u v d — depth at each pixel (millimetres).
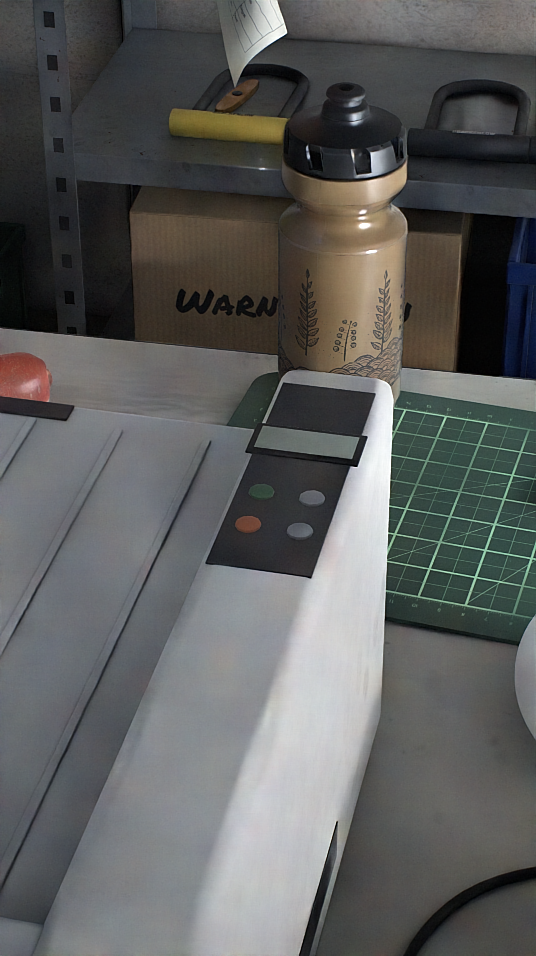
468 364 2435
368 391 786
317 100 2293
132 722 620
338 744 763
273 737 615
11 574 740
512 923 807
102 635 708
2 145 2656
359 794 872
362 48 2432
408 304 2255
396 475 1083
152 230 2254
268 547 694
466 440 1114
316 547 694
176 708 621
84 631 710
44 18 2080
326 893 785
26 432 822
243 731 612
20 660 696
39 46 2100
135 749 605
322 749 720
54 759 650
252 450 747
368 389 787
